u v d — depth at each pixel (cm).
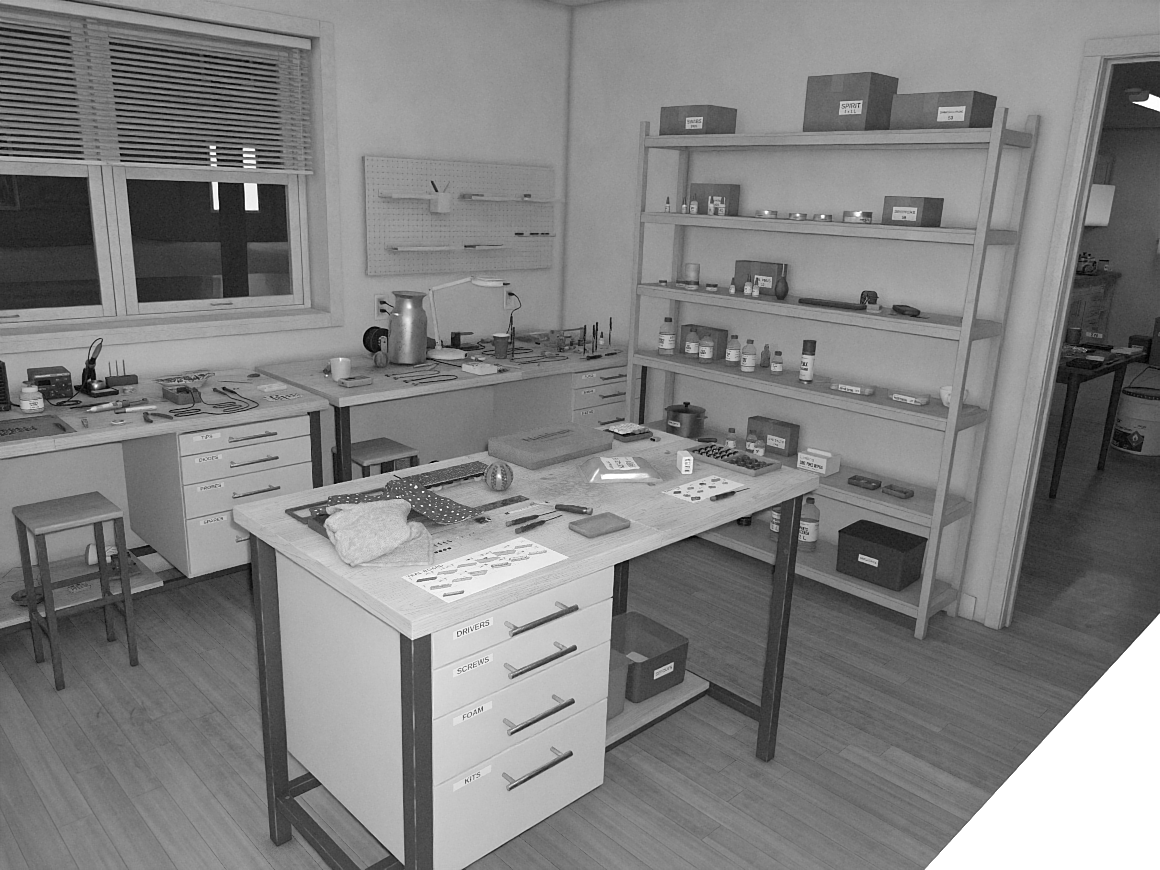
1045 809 35.1
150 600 333.3
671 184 415.7
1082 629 339.0
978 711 281.0
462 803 167.0
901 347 346.7
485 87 417.9
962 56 313.1
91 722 257.8
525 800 179.8
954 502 330.8
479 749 167.1
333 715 186.7
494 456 235.0
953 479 340.1
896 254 342.2
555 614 167.7
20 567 322.7
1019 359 315.6
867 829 226.1
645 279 436.8
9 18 292.1
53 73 303.3
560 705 174.8
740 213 390.6
